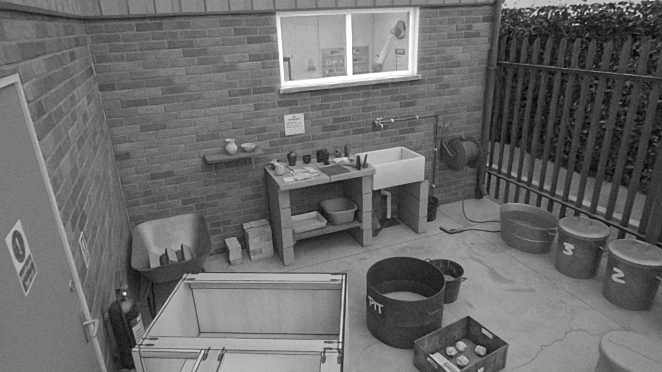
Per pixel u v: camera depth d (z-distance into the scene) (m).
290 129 4.163
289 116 4.116
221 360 1.750
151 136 3.714
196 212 4.090
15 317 1.185
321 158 4.208
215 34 3.636
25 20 1.743
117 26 3.352
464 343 3.000
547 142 4.348
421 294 3.394
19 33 1.627
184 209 4.037
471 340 3.017
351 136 4.443
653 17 4.754
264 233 4.115
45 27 2.059
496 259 4.013
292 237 3.973
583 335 3.029
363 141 4.516
